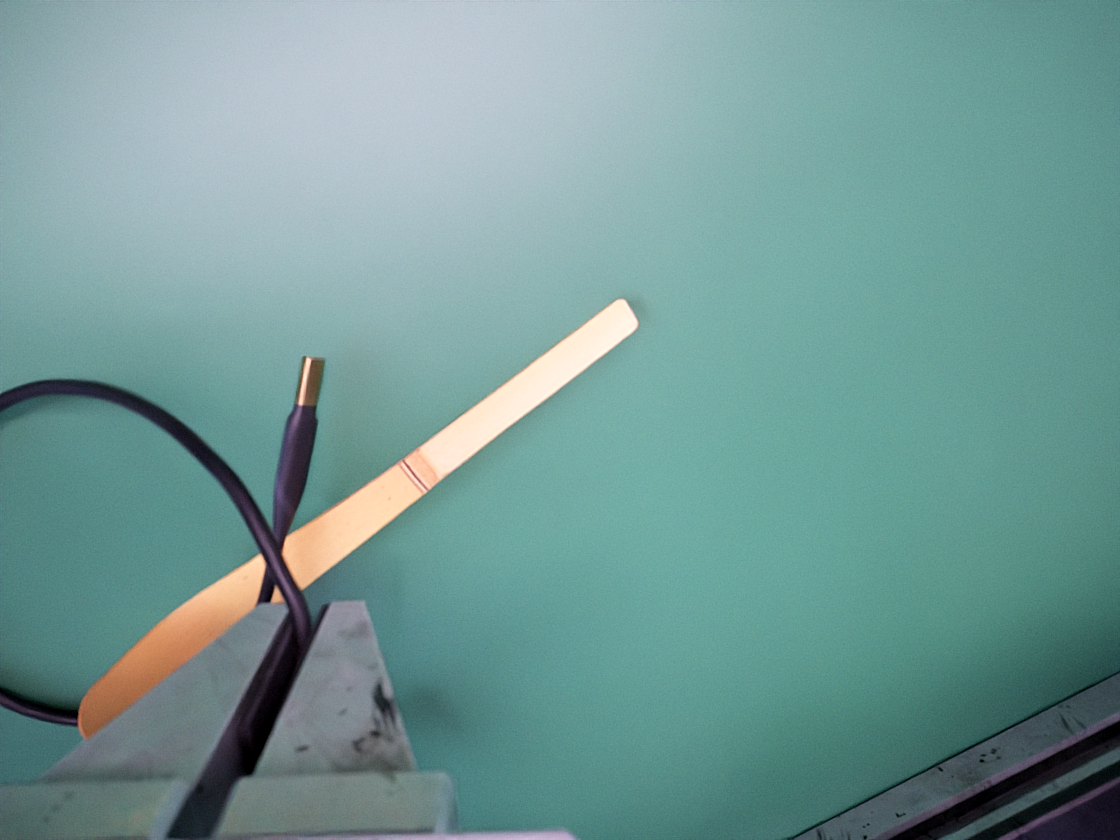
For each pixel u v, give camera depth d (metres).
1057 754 0.257
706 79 0.206
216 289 0.198
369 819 0.103
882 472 0.241
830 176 0.218
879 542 0.247
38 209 0.187
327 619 0.152
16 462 0.199
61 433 0.199
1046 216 0.231
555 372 0.214
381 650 0.227
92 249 0.191
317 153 0.194
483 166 0.202
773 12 0.205
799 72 0.210
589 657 0.239
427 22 0.192
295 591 0.150
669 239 0.214
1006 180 0.226
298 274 0.200
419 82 0.195
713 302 0.220
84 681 0.215
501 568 0.228
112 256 0.192
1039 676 0.270
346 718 0.126
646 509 0.231
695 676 0.247
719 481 0.233
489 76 0.197
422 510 0.220
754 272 0.220
